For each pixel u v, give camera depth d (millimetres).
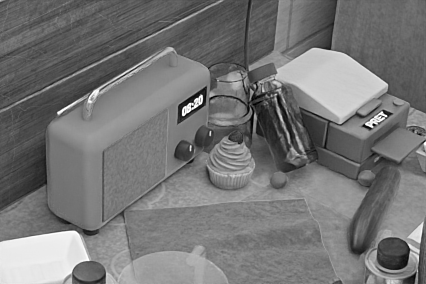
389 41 1874
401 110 1585
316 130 1563
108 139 1345
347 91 1573
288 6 1936
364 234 1399
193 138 1520
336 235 1443
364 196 1480
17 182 1458
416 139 1573
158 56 1441
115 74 1538
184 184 1526
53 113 1463
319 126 1556
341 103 1550
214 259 1380
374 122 1549
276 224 1444
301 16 1987
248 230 1426
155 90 1431
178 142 1489
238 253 1393
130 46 1543
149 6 1540
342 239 1437
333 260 1400
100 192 1370
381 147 1550
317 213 1481
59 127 1350
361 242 1394
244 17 1751
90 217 1384
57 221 1440
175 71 1476
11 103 1389
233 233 1418
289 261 1386
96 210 1380
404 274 1233
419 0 1804
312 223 1432
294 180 1550
